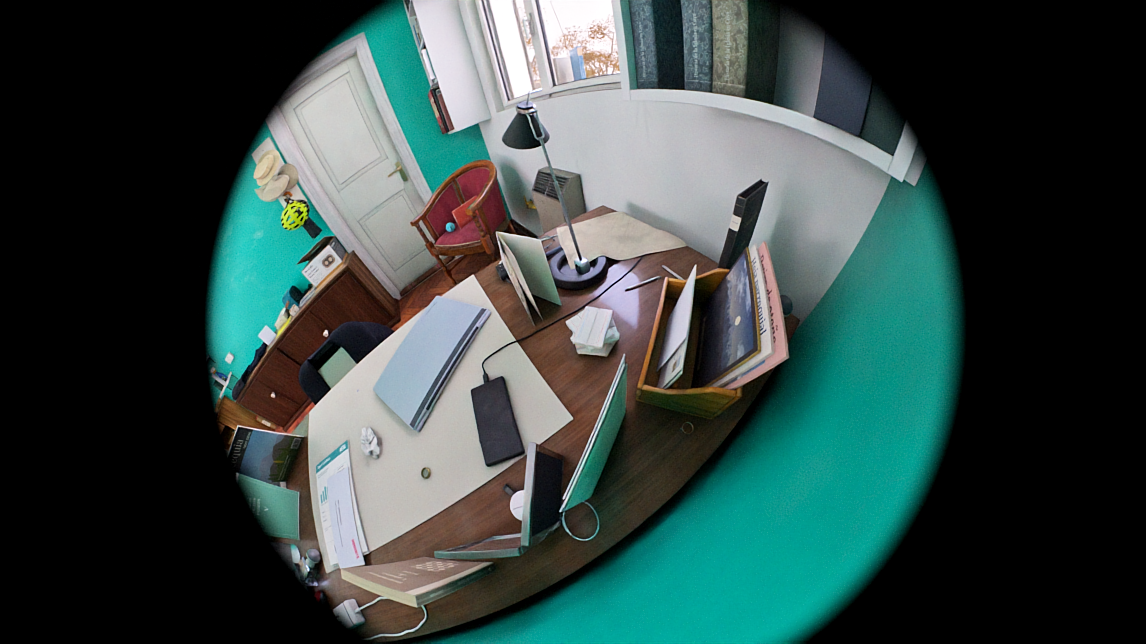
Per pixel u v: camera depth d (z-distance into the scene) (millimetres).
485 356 484
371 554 230
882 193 182
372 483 325
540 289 536
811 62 138
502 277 614
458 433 388
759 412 348
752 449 242
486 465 340
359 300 1380
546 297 550
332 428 409
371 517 279
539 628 137
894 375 67
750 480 176
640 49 213
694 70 191
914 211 78
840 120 92
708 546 131
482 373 460
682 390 306
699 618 61
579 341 420
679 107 435
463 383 452
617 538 264
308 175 782
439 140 1352
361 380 495
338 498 287
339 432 401
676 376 301
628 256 609
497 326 529
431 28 540
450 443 377
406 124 1099
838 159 228
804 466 112
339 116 738
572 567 243
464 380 455
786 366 390
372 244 1547
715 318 375
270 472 233
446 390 446
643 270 572
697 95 211
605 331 425
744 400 352
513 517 297
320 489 295
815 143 249
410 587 120
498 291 605
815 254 388
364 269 1463
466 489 325
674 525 237
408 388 441
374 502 300
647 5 142
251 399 769
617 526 276
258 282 773
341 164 982
